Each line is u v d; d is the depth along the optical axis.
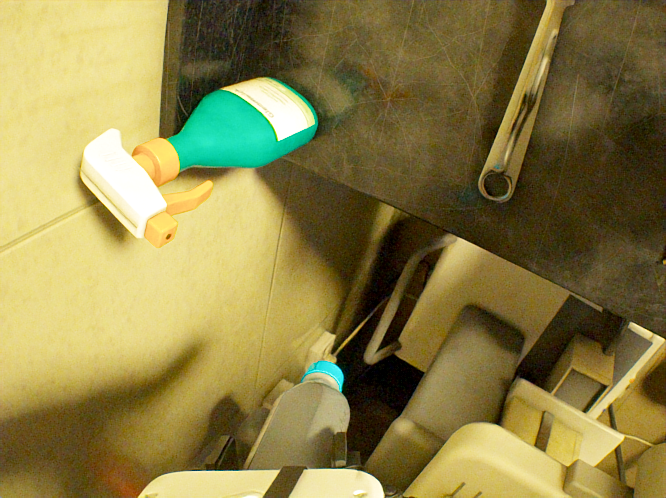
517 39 0.352
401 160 0.447
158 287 0.540
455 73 0.388
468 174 0.422
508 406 0.794
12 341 0.368
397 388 1.372
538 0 0.330
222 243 0.627
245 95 0.416
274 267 0.809
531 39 0.346
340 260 1.123
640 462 0.425
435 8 0.371
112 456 0.590
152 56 0.381
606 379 0.822
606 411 1.406
